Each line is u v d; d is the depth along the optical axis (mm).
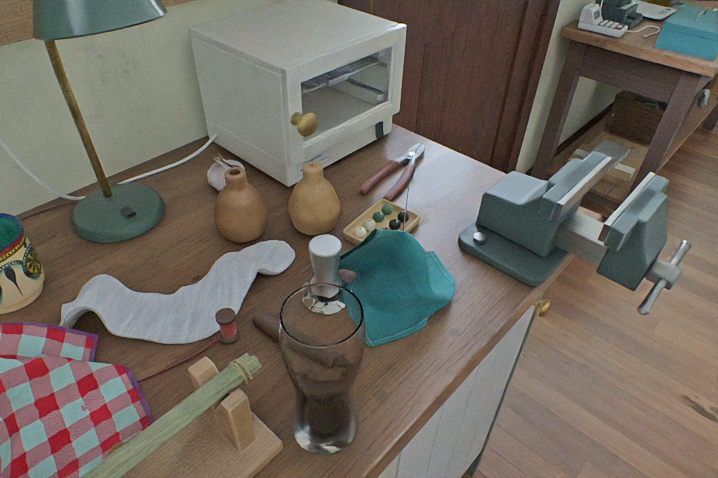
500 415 1509
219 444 470
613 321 1796
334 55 713
